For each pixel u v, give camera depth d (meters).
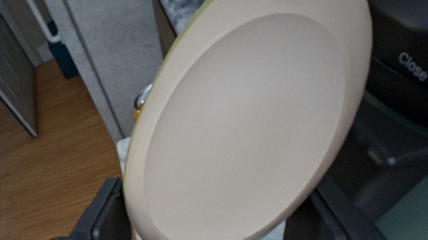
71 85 2.198
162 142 0.078
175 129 0.076
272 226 0.076
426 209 0.206
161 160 0.080
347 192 0.221
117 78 1.194
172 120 0.076
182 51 0.073
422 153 0.172
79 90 2.130
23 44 2.351
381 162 0.180
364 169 0.194
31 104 2.172
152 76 1.202
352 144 0.199
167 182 0.082
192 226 0.084
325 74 0.061
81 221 0.089
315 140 0.066
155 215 0.085
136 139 0.085
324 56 0.060
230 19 0.064
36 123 2.130
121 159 0.519
